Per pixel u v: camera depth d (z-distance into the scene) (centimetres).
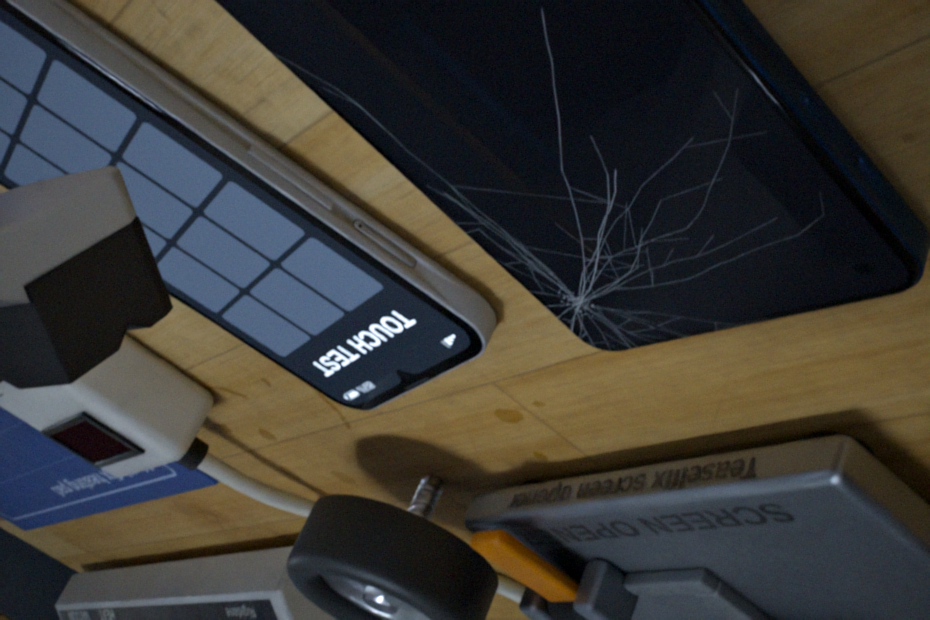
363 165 23.8
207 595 48.5
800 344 23.1
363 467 37.4
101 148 25.2
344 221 24.4
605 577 30.7
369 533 31.9
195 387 36.4
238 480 39.2
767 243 19.3
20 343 10.0
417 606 31.5
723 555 28.0
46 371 10.0
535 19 17.3
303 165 24.6
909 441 24.4
